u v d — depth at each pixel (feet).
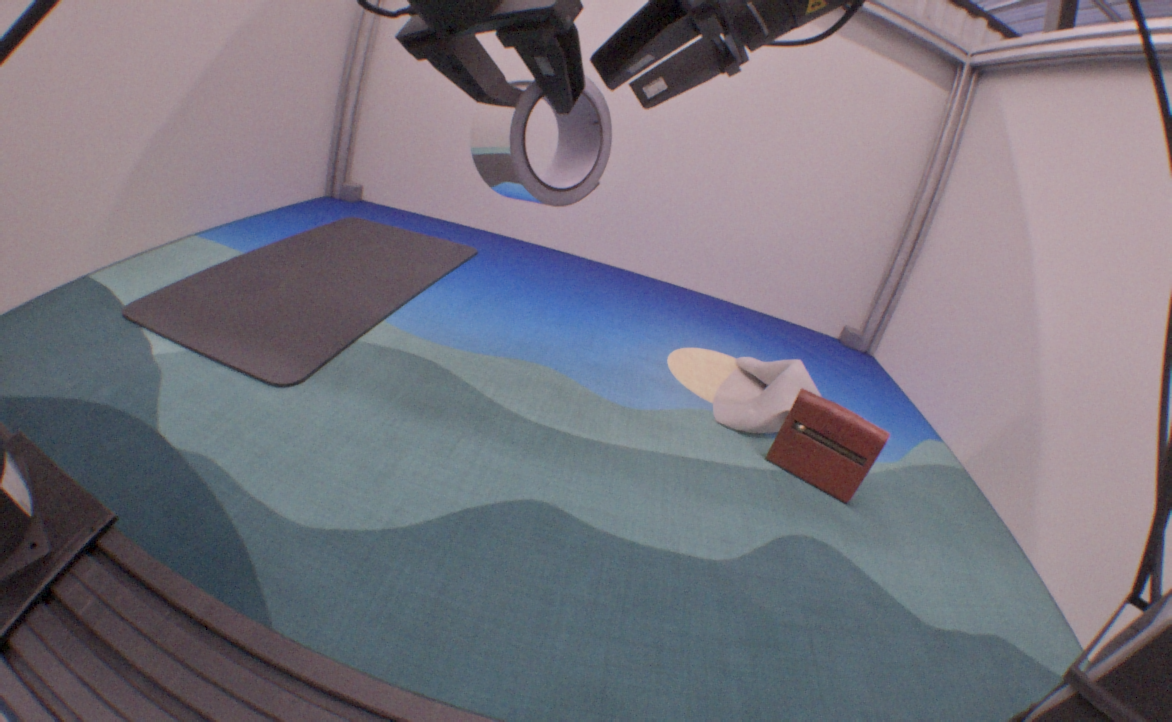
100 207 1.306
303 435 1.112
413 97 2.904
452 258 2.540
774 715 0.771
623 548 1.114
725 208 3.040
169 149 1.602
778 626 0.988
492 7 0.806
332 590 0.780
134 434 0.864
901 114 2.621
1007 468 1.693
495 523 1.076
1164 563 0.773
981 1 12.630
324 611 0.734
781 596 1.077
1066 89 1.531
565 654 0.820
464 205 3.197
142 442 0.858
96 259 1.362
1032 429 1.604
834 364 2.774
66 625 0.371
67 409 0.800
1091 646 0.271
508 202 3.163
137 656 0.402
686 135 2.874
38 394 0.774
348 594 0.786
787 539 1.278
